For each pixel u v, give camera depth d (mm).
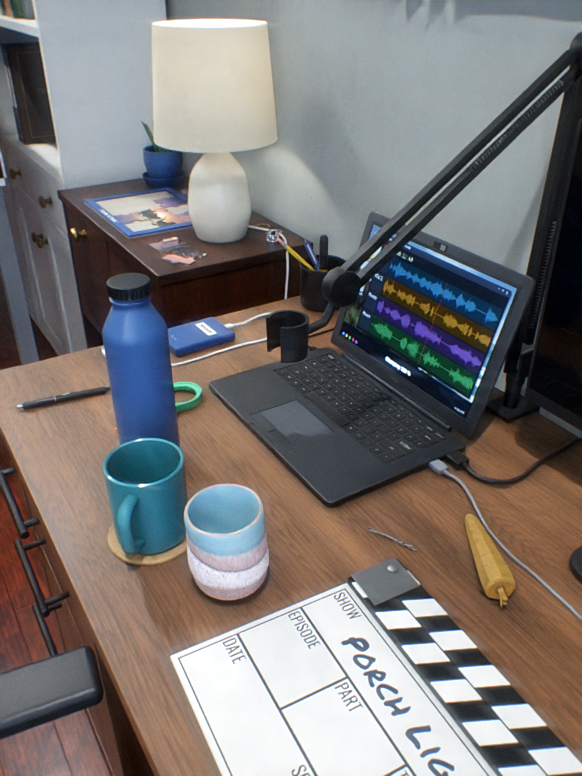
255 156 1567
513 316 853
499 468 883
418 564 742
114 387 812
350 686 612
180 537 755
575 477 868
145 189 1755
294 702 598
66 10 1597
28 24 1685
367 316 1066
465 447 921
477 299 897
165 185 1764
